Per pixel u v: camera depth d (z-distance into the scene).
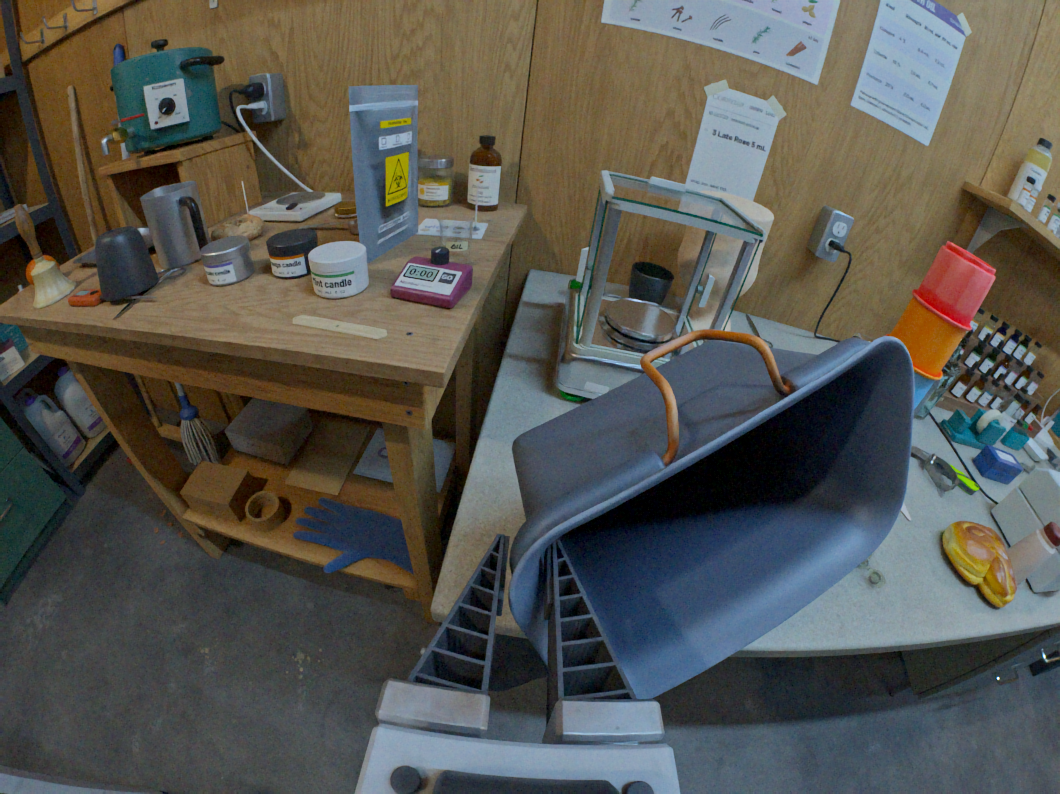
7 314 0.370
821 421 0.201
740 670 0.960
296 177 0.771
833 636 0.323
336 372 0.397
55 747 0.513
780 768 0.749
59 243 0.907
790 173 0.629
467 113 0.661
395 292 0.419
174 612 0.889
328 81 0.624
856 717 0.824
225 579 0.998
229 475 0.901
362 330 0.373
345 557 0.862
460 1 0.514
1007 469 0.498
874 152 0.549
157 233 0.430
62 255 0.942
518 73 0.600
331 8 0.521
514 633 0.335
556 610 0.125
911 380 0.143
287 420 1.059
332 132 0.699
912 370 0.141
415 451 0.541
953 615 0.328
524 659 0.969
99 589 0.864
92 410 1.122
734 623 0.182
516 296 0.924
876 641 0.315
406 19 0.540
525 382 0.568
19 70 0.451
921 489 0.489
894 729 0.776
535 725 0.847
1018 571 0.344
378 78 0.621
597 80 0.591
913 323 0.326
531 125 0.665
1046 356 0.674
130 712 0.662
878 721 0.804
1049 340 0.642
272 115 0.634
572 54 0.564
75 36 0.461
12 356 0.755
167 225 0.428
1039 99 0.320
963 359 0.710
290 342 0.353
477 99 0.640
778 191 0.659
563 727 0.085
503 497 0.424
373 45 0.575
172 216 0.425
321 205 0.649
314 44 0.570
